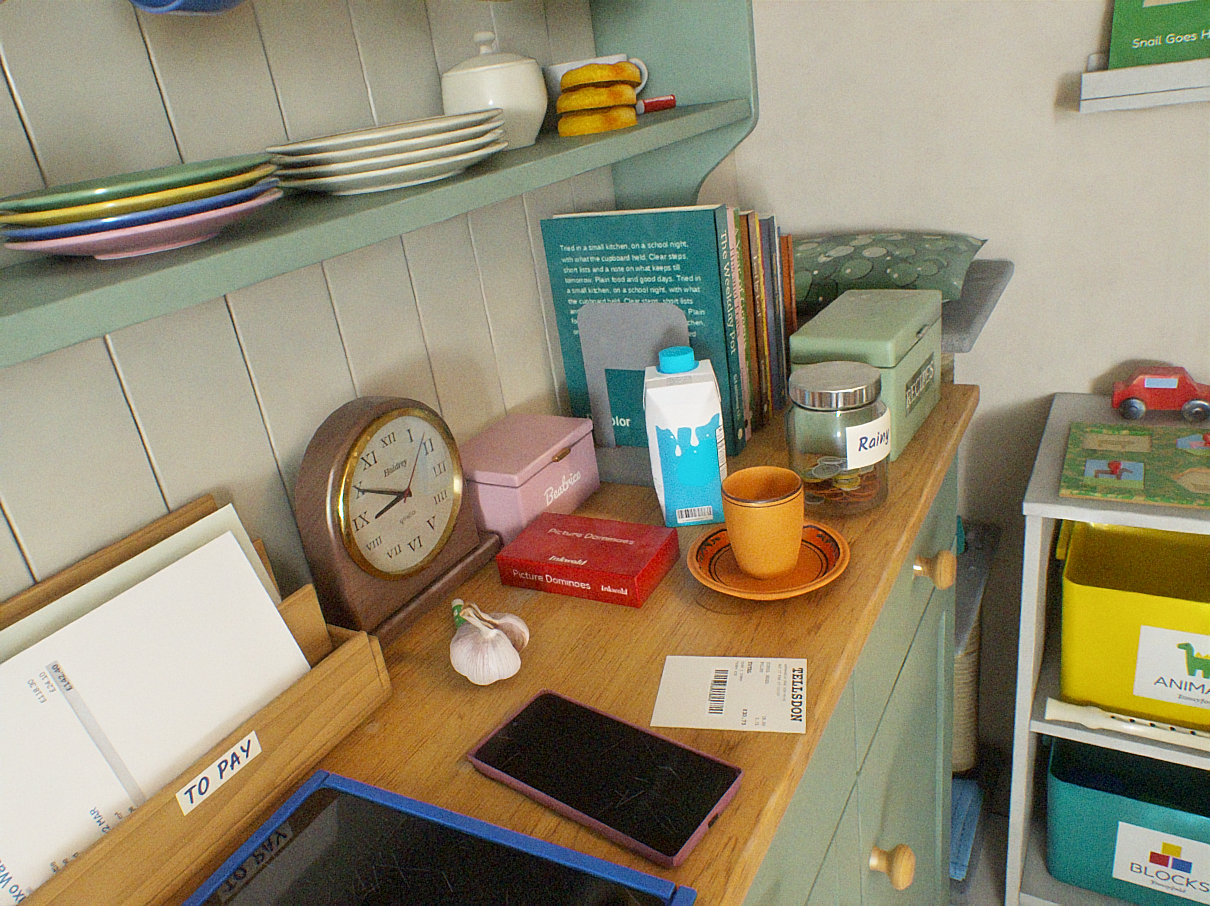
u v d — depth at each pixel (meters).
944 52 1.228
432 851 0.482
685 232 0.835
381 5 0.749
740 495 0.705
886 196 1.344
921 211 1.328
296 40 0.680
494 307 0.914
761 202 1.446
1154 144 1.150
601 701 0.594
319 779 0.545
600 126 0.815
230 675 0.556
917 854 1.084
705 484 0.770
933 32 1.225
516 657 0.614
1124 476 1.055
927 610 0.951
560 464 0.828
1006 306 1.321
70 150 0.547
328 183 0.582
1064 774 1.483
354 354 0.757
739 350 0.900
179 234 0.458
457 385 0.875
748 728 0.549
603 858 0.476
